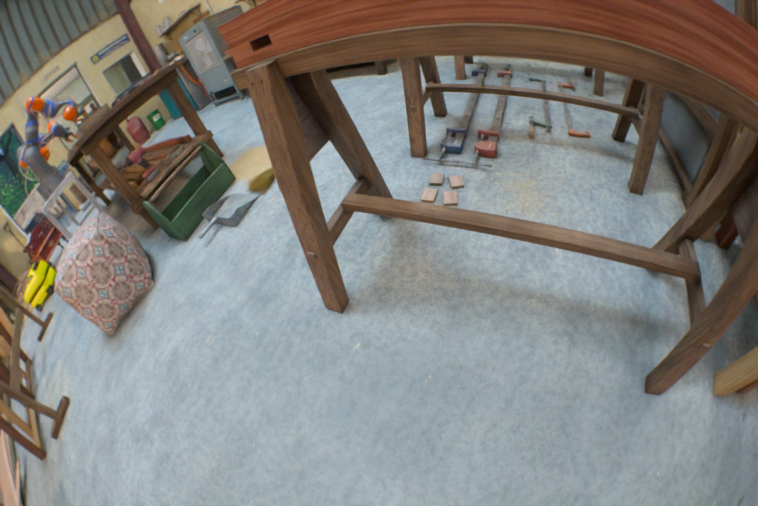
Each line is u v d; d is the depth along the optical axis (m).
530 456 0.435
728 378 0.240
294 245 1.004
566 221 0.761
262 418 0.639
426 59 1.022
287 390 0.677
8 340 0.905
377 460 0.522
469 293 0.719
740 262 0.176
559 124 1.067
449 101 1.402
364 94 1.744
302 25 0.338
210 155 1.361
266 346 0.776
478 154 1.023
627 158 0.837
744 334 0.286
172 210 1.321
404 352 0.670
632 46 0.165
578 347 0.541
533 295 0.661
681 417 0.310
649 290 0.539
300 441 0.584
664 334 0.455
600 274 0.626
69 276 0.758
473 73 1.565
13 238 1.896
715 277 0.440
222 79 2.566
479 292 0.713
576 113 1.097
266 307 0.865
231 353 0.788
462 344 0.643
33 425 0.652
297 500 0.486
